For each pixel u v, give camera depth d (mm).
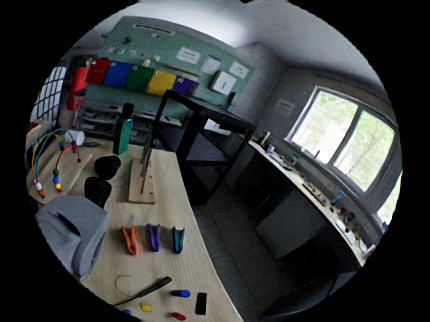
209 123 1818
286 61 1711
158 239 290
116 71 1061
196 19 1207
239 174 1806
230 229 1312
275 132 2060
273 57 1712
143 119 1730
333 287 247
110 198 339
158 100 1663
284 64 1842
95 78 981
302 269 971
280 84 2029
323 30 445
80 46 2003
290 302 415
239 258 1003
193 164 932
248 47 1684
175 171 624
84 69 1467
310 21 428
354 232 684
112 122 1358
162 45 1177
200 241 358
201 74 1624
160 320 87
